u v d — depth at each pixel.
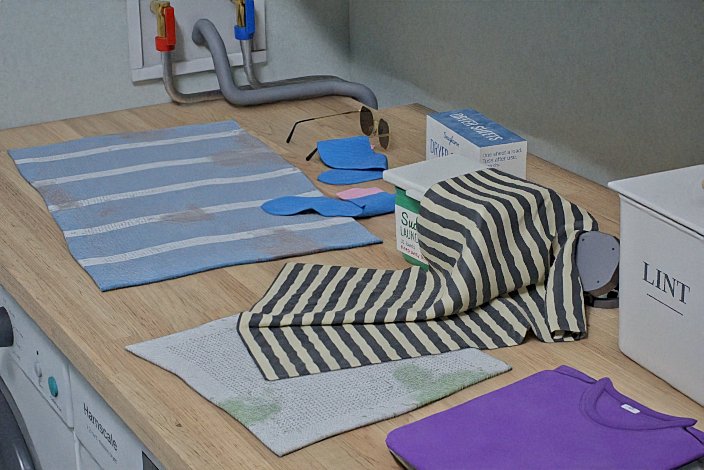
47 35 2.383
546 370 1.496
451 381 1.520
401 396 1.492
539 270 1.717
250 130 2.370
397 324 1.649
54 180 2.136
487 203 1.686
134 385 1.531
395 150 2.264
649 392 1.504
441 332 1.626
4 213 2.020
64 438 1.850
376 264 1.833
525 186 1.737
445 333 1.623
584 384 1.472
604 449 1.349
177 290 1.763
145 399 1.501
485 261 1.667
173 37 2.427
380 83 2.614
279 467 1.371
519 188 1.732
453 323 1.660
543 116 2.201
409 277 1.782
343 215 1.975
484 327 1.650
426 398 1.484
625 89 2.020
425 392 1.498
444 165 1.830
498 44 2.267
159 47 2.444
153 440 1.457
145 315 1.696
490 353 1.593
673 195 1.492
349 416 1.452
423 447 1.344
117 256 1.857
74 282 1.790
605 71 2.051
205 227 1.950
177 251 1.871
